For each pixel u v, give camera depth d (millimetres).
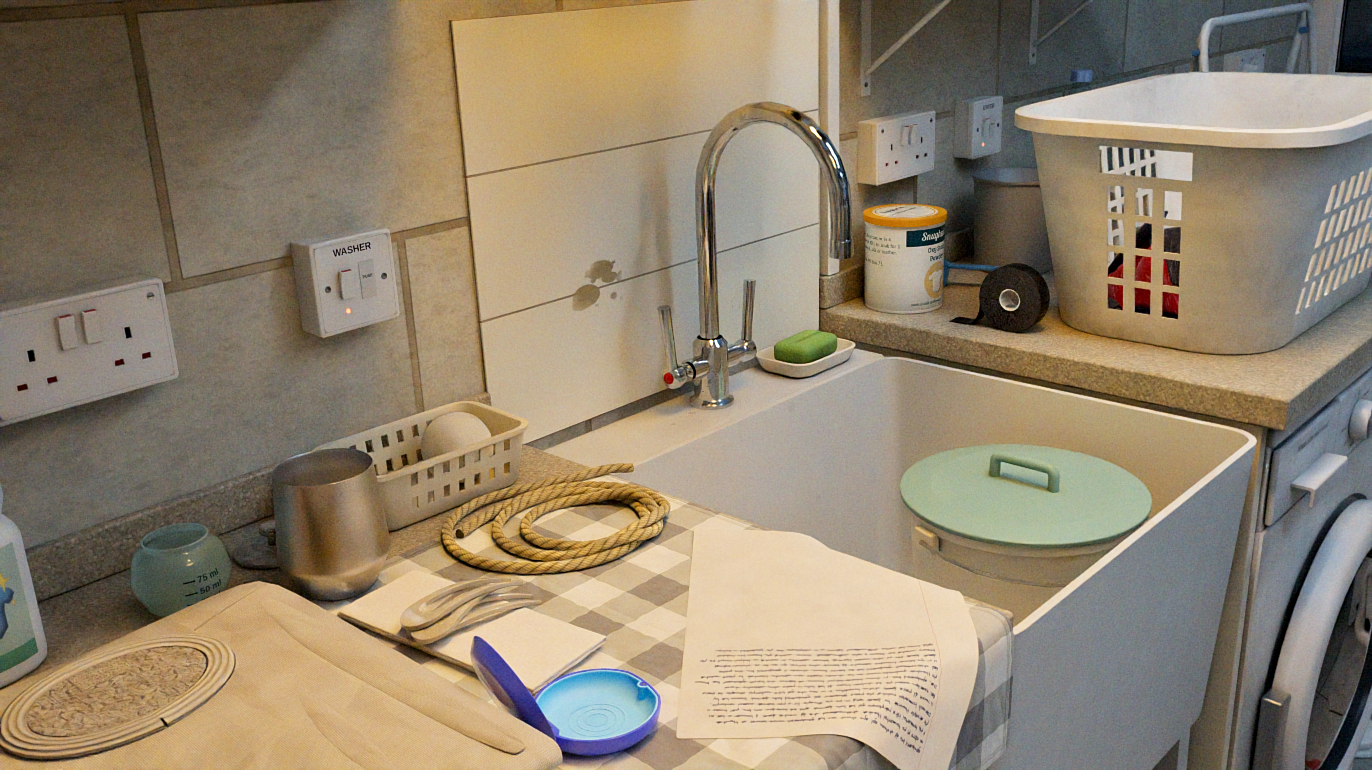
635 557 1055
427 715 731
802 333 1652
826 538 1628
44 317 963
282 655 794
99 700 744
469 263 1293
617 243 1434
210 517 1119
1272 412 1361
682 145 1481
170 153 1043
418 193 1231
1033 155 2117
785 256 1666
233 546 1108
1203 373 1434
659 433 1435
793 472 1556
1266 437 1404
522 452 1290
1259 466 1398
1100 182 1494
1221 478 1282
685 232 1514
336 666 781
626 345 1478
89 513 1053
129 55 1004
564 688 853
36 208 975
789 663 889
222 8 1051
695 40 1462
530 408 1386
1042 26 2054
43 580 1021
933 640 905
